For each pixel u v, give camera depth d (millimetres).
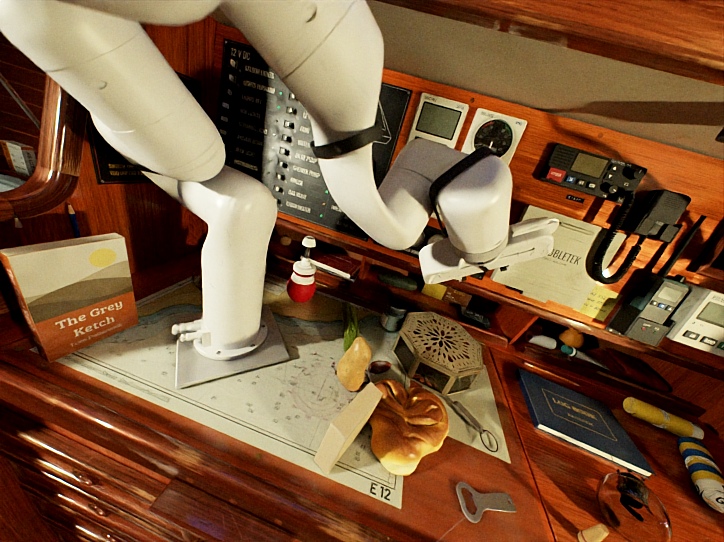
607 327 575
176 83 233
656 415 575
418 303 816
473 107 516
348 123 192
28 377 313
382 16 346
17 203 367
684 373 735
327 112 193
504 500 355
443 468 376
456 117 516
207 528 269
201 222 715
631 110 395
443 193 244
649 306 514
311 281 622
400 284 860
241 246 354
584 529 354
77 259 340
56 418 311
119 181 487
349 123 191
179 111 236
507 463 411
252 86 584
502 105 506
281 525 283
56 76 189
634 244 526
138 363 391
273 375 437
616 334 573
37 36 167
